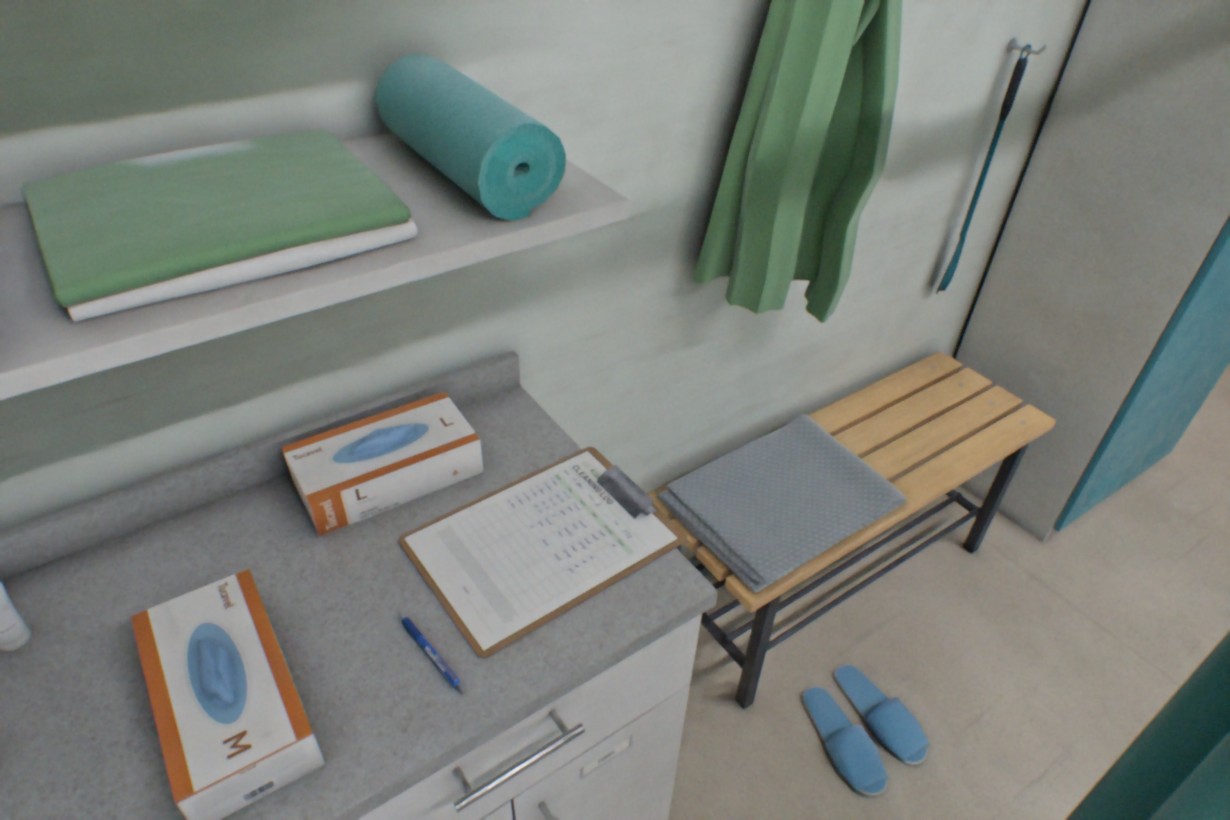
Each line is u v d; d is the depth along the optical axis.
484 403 1.297
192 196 0.770
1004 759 1.791
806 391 1.955
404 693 0.904
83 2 0.771
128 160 0.827
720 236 1.368
